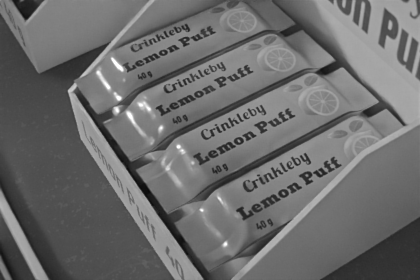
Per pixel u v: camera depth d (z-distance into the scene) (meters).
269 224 0.312
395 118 0.360
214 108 0.357
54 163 0.421
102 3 0.460
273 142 0.341
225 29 0.391
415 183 0.350
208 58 0.385
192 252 0.340
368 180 0.316
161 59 0.377
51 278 0.372
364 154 0.298
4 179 0.414
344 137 0.339
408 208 0.368
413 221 0.385
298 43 0.398
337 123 0.355
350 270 0.368
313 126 0.348
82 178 0.413
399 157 0.318
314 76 0.366
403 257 0.371
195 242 0.318
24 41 0.463
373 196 0.331
